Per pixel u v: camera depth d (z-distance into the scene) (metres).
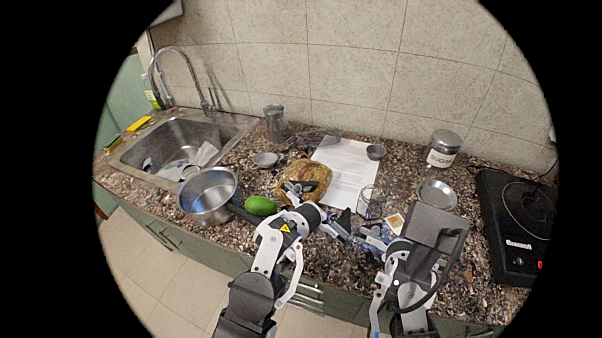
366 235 0.373
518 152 0.662
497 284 0.418
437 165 0.663
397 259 0.259
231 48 0.741
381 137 0.821
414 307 0.196
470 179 0.655
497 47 0.479
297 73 0.740
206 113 0.920
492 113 0.611
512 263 0.391
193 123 0.952
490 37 0.469
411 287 0.222
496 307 0.382
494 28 0.447
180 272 1.272
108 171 0.698
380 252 0.488
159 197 0.608
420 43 0.552
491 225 0.485
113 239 1.403
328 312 0.918
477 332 0.551
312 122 0.874
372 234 0.371
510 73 0.510
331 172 0.619
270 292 0.256
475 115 0.637
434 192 0.617
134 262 1.292
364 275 0.451
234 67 0.798
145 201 0.596
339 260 0.476
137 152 0.838
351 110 0.779
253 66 0.771
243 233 0.525
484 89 0.573
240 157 0.739
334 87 0.735
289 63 0.722
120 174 0.685
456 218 0.217
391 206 0.583
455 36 0.506
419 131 0.749
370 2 0.518
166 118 0.965
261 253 0.275
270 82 0.800
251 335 0.244
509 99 0.561
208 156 0.889
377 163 0.710
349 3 0.535
